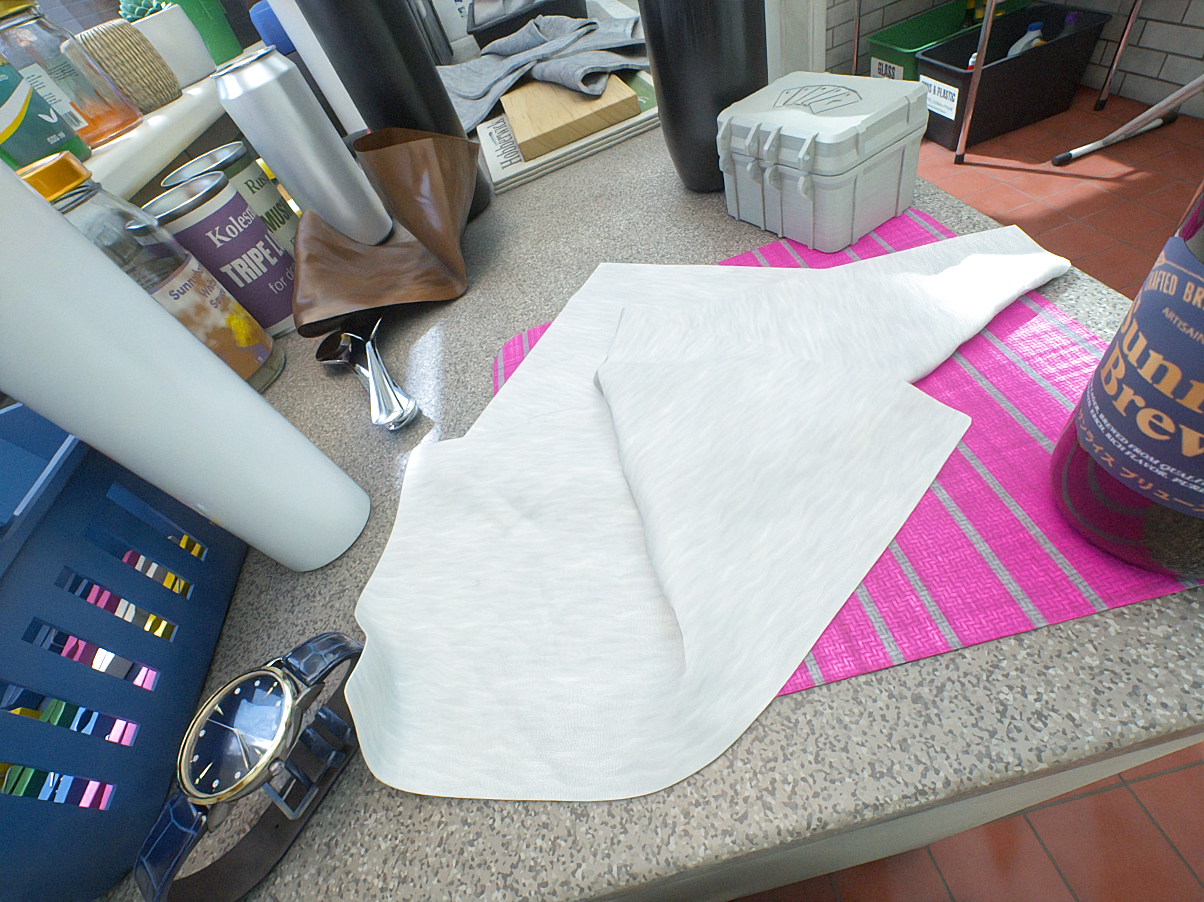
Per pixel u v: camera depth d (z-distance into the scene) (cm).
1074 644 15.2
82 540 19.5
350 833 17.6
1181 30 162.0
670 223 37.2
